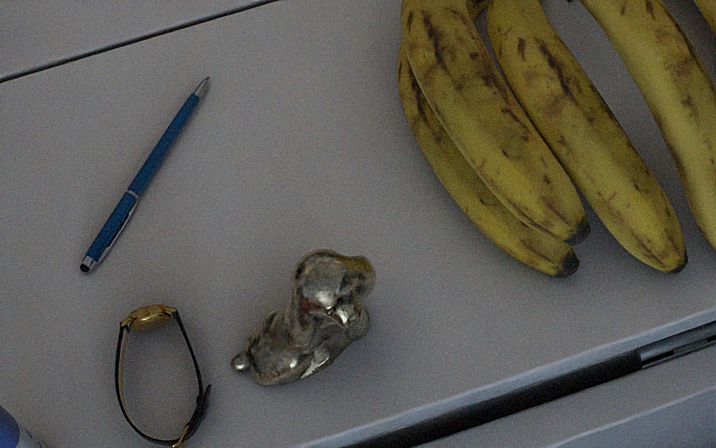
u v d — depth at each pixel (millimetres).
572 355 746
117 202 791
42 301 763
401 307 760
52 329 755
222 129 812
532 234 747
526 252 749
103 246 772
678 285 763
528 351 747
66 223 785
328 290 678
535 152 727
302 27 844
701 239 776
